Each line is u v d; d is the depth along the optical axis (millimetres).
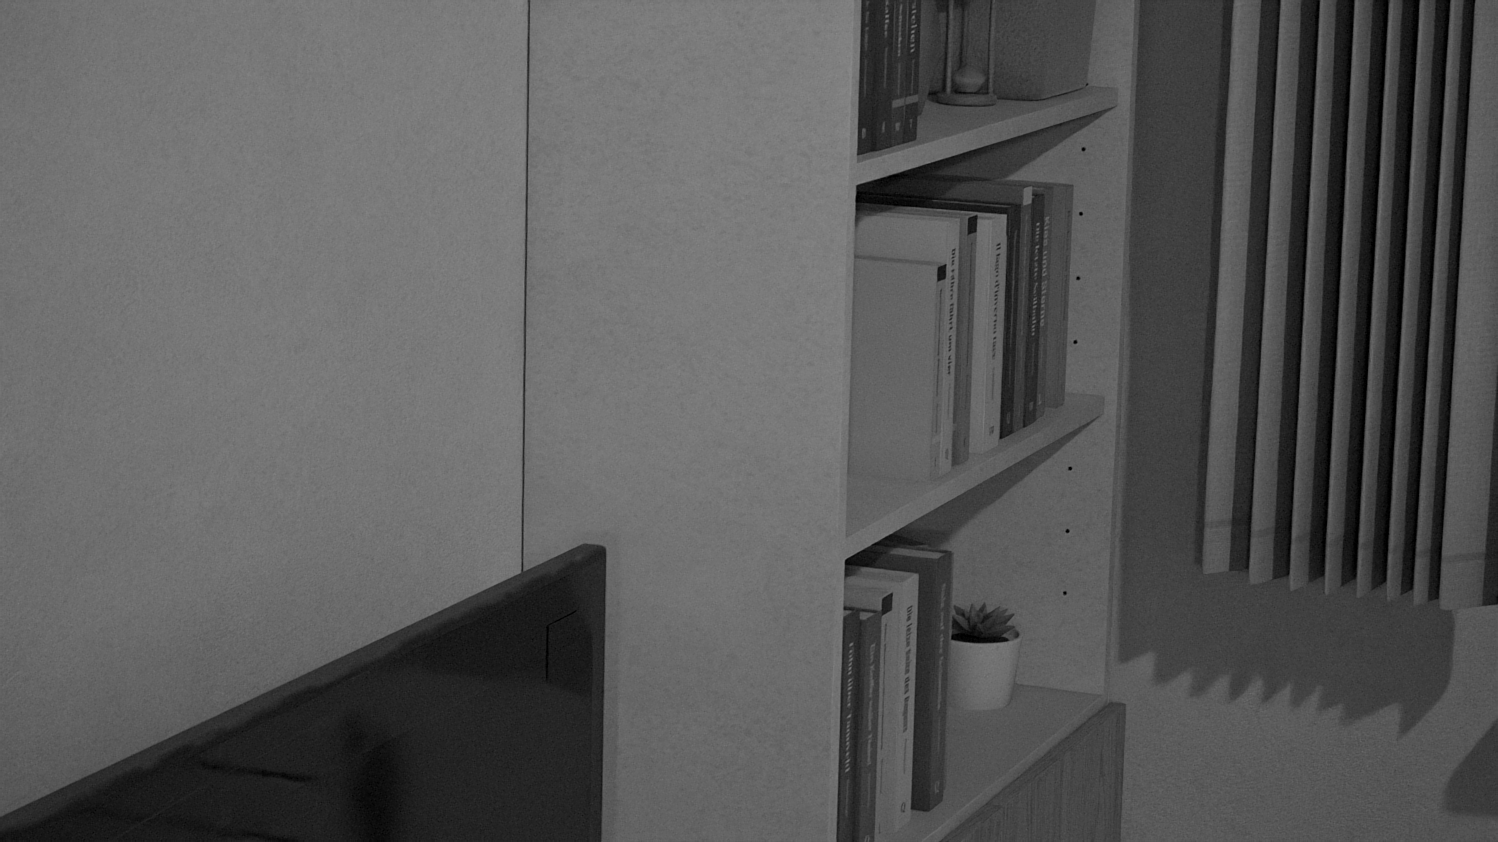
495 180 2849
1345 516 3341
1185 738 3613
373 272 2675
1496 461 3273
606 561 2929
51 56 2253
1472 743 3499
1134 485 3589
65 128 2276
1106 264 3521
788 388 2840
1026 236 3322
